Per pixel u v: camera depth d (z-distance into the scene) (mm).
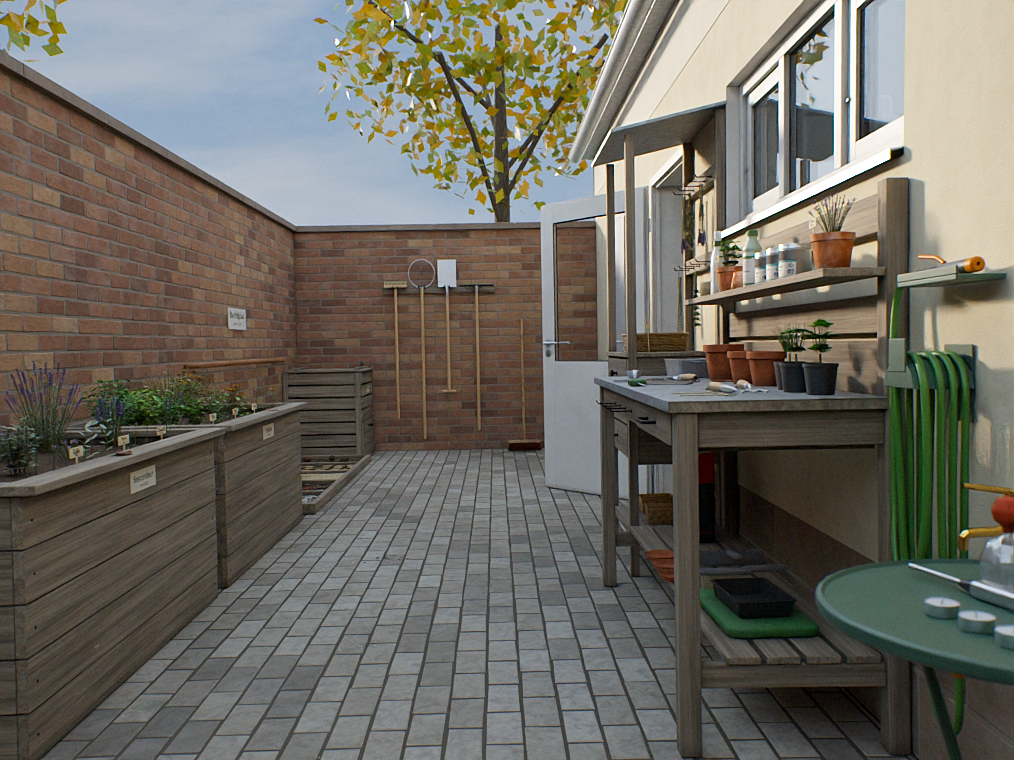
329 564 4354
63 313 4149
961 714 1933
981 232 1908
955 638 1028
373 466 7877
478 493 6345
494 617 3462
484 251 8926
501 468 7595
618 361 4265
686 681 2266
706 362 3530
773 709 2565
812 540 2959
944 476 1917
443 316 8948
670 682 2777
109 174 4673
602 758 2282
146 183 5165
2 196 3667
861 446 2302
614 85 6294
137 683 2864
